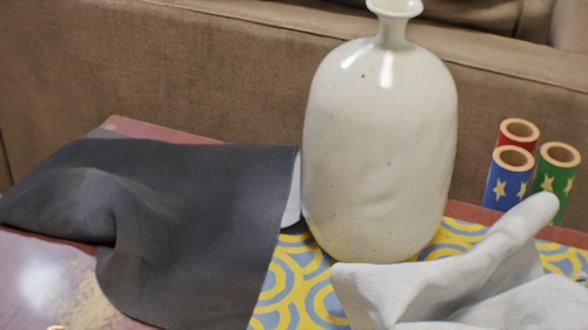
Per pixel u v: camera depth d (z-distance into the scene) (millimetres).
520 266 570
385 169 538
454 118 551
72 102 1137
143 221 602
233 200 665
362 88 524
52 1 1039
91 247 631
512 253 563
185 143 759
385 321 458
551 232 659
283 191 670
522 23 928
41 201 647
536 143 809
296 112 987
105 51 1049
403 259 604
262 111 1009
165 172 712
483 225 666
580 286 463
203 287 594
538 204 534
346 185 553
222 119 1040
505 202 774
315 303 585
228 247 631
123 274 579
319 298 589
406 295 459
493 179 771
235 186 680
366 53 536
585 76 836
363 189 549
